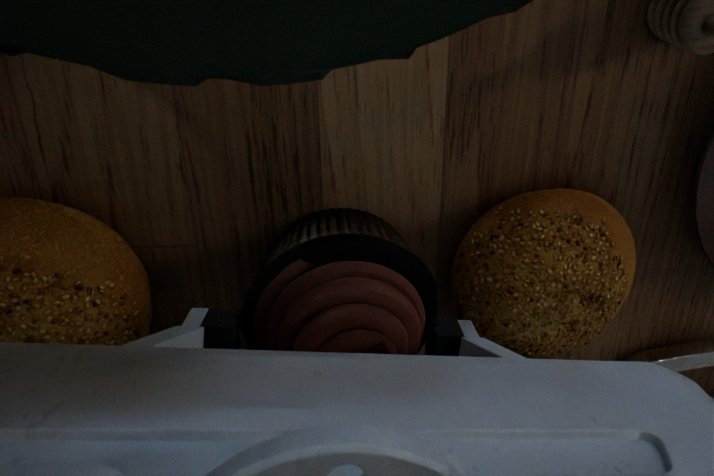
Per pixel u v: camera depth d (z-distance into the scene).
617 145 0.248
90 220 0.200
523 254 0.224
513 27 0.216
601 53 0.228
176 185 0.212
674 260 0.283
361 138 0.221
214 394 0.136
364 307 0.190
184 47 0.092
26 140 0.194
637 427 0.149
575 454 0.139
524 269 0.225
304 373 0.150
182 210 0.217
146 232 0.217
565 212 0.230
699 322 0.306
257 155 0.214
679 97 0.245
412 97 0.218
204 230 0.222
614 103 0.239
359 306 0.190
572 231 0.227
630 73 0.235
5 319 0.183
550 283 0.226
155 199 0.212
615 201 0.260
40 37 0.086
